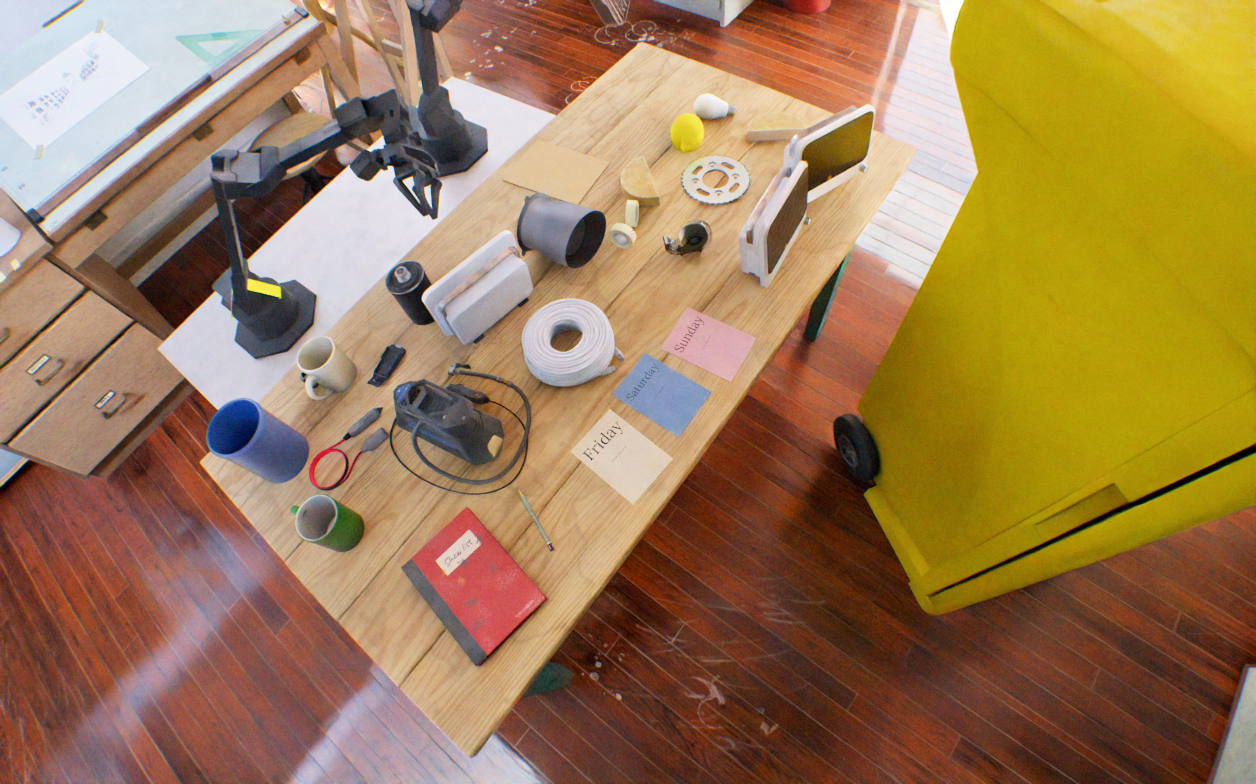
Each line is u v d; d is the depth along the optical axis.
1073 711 1.360
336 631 1.655
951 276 0.997
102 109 1.599
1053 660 1.418
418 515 0.999
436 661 0.888
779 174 1.066
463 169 1.463
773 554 1.630
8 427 1.600
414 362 1.141
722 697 1.480
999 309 0.908
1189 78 0.534
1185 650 1.383
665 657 1.539
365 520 1.005
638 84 1.449
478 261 1.047
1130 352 0.677
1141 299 0.639
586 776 1.429
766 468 1.743
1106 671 1.390
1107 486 0.768
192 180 2.388
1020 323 0.849
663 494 0.971
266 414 0.967
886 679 1.452
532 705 1.518
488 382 1.102
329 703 1.566
